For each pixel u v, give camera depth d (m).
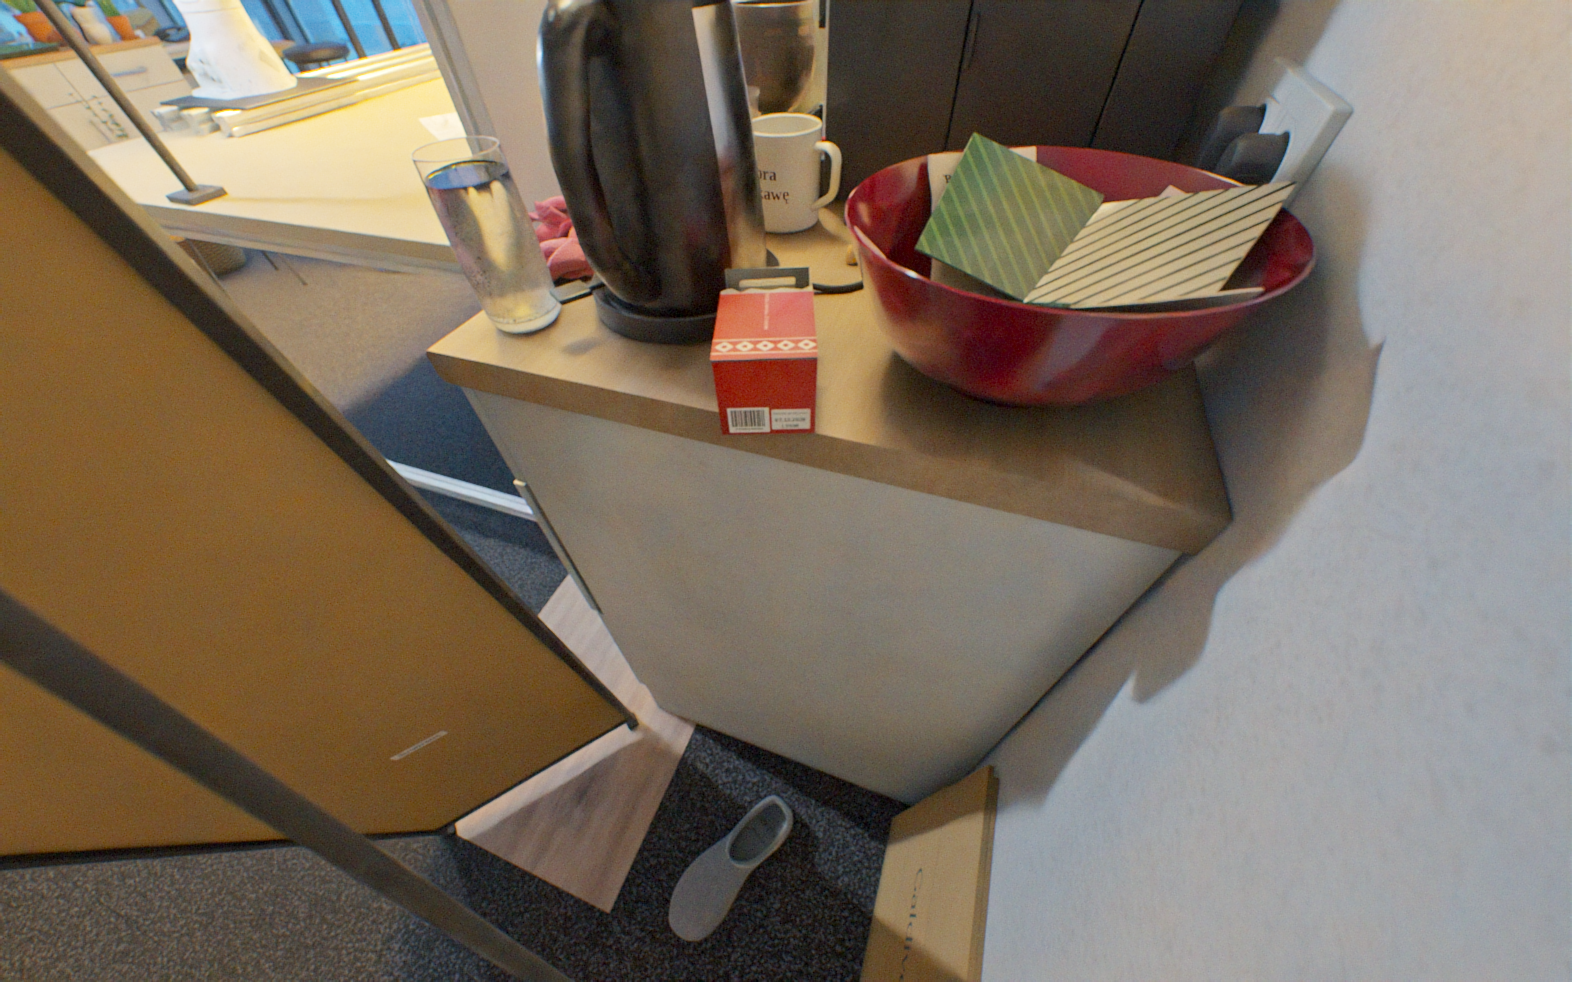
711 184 0.378
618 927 0.905
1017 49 0.484
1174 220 0.342
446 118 1.168
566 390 0.434
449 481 1.342
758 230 0.435
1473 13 0.231
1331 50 0.334
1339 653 0.212
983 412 0.375
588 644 1.260
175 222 0.899
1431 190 0.228
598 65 0.328
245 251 2.939
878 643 0.574
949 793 0.735
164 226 0.929
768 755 1.079
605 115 0.345
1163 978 0.263
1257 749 0.241
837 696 0.729
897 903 0.793
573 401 0.441
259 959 0.897
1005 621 0.462
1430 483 0.193
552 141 0.301
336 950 0.900
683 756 1.084
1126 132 0.499
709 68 0.340
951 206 0.385
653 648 0.860
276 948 0.905
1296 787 0.215
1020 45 0.482
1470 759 0.158
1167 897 0.276
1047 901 0.413
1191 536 0.321
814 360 0.321
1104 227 0.375
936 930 0.619
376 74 1.349
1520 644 0.153
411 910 0.196
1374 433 0.224
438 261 0.750
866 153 0.588
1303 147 0.315
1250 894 0.224
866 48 0.522
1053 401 0.309
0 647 0.110
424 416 1.876
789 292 0.374
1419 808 0.168
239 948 0.907
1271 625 0.253
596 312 0.494
